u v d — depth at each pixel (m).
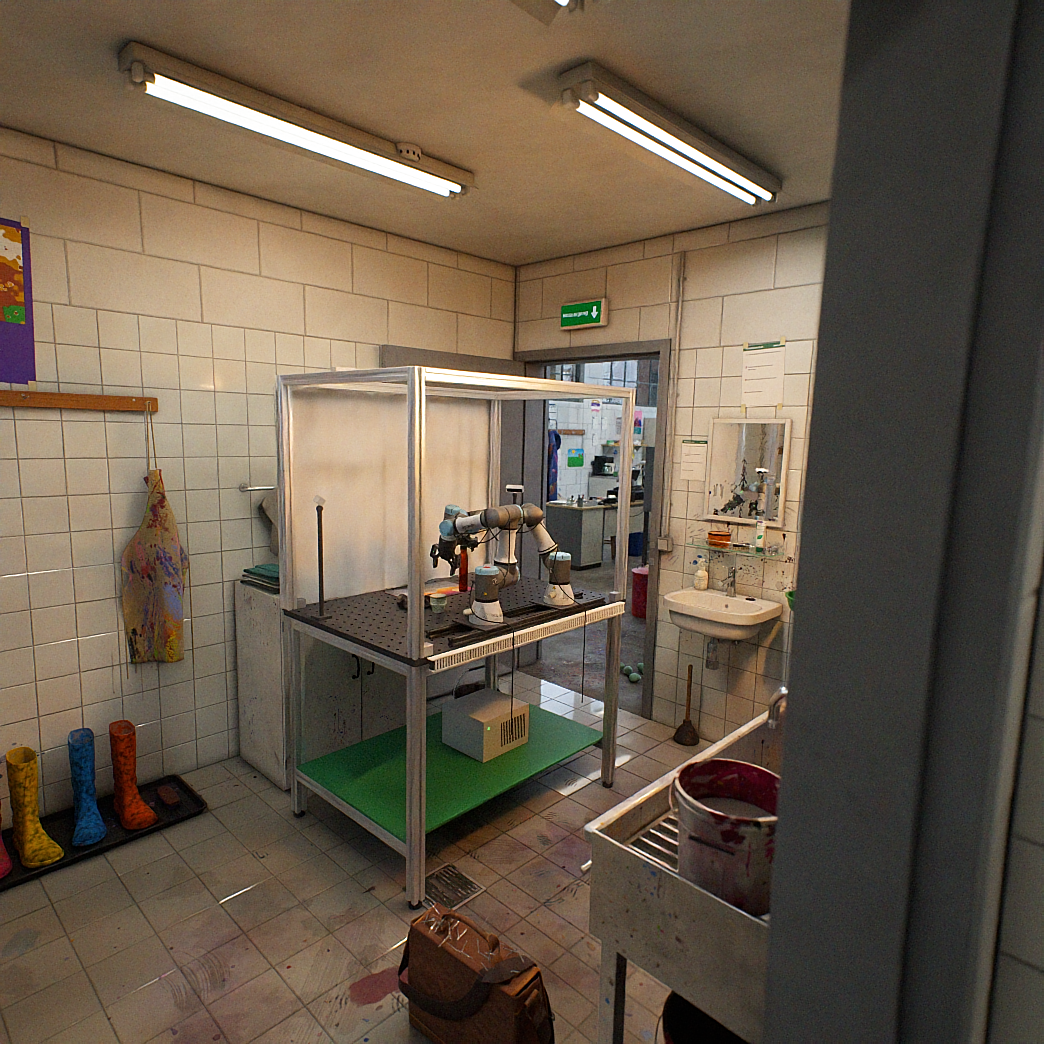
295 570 2.795
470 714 2.989
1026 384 0.566
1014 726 0.777
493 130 2.418
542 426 4.660
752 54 1.912
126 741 2.881
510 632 2.566
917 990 0.667
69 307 2.737
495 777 2.823
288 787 3.129
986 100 0.558
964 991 0.641
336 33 1.856
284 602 2.810
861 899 0.681
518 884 2.535
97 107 2.352
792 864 0.728
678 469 3.714
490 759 2.973
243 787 3.162
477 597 2.542
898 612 0.633
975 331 0.586
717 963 1.191
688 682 3.680
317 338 3.496
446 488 3.408
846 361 0.646
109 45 1.964
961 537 0.606
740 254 3.372
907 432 0.615
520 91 2.138
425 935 1.859
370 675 3.380
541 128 2.393
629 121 2.139
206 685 3.299
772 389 3.314
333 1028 1.932
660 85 2.085
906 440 0.616
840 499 0.660
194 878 2.539
